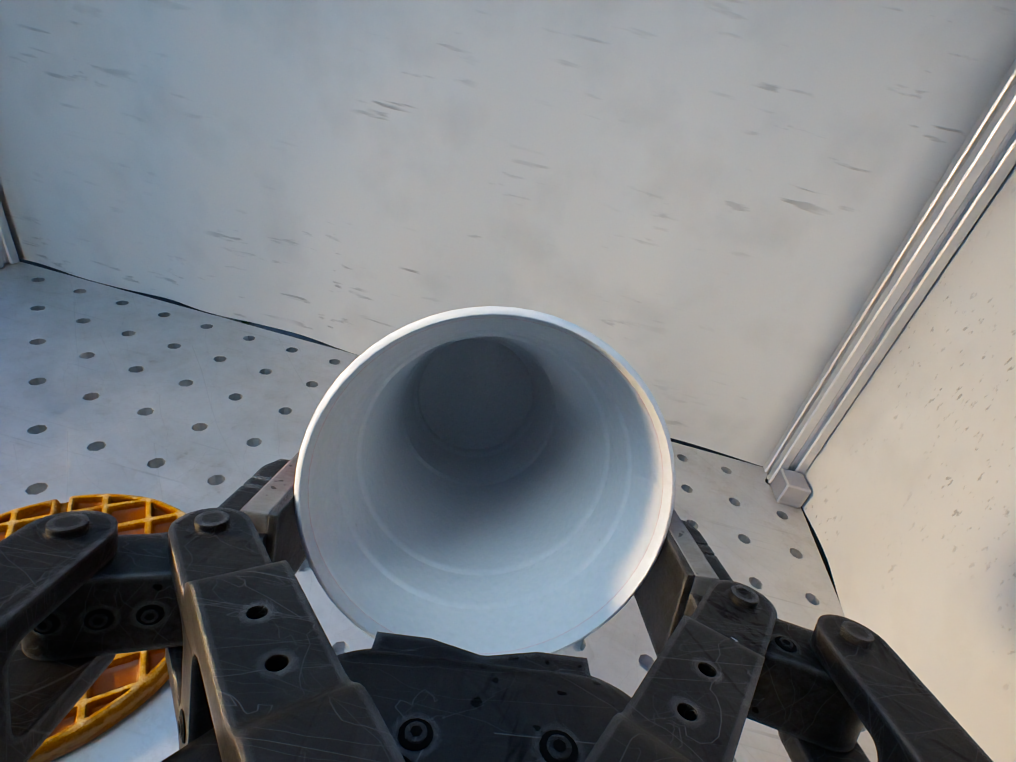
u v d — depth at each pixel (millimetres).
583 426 156
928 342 449
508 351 212
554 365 155
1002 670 316
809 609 452
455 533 155
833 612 455
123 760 269
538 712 65
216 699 53
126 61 503
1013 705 303
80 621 79
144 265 617
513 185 506
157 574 81
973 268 421
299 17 462
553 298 560
